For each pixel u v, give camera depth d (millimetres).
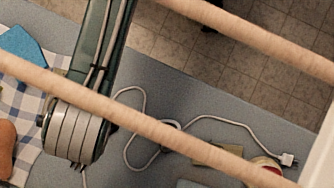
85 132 495
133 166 886
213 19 288
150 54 1794
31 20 878
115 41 500
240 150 892
